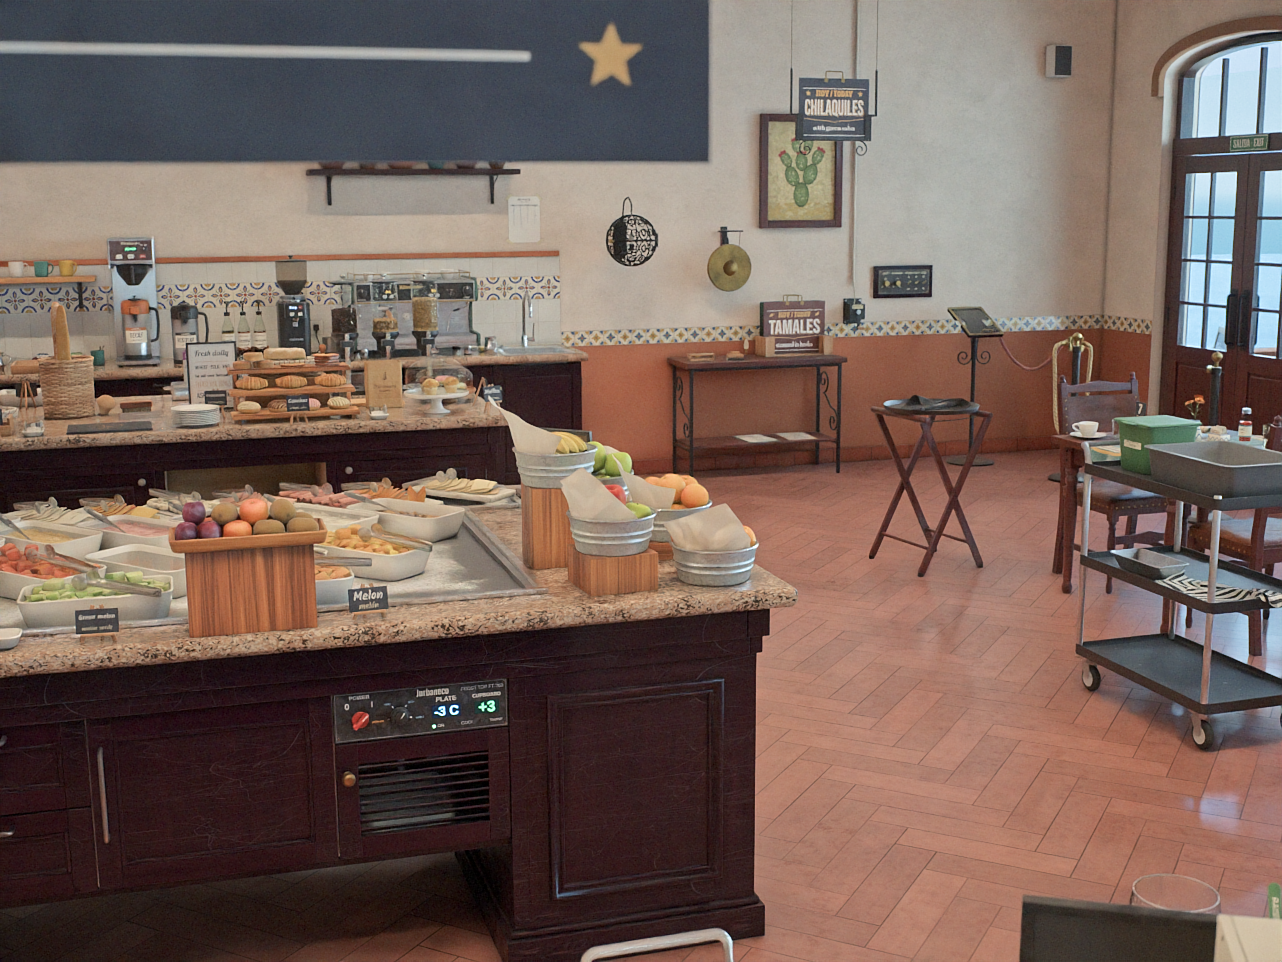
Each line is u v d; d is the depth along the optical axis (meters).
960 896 3.937
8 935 3.749
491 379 9.093
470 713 3.430
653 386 10.109
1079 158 10.777
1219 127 9.894
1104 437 6.853
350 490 4.629
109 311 8.938
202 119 0.650
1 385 8.867
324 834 3.373
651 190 9.871
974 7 10.332
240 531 3.131
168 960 3.624
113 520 4.107
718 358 10.016
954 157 10.481
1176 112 10.266
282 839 3.354
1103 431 7.319
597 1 0.692
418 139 0.679
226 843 3.317
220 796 3.295
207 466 6.215
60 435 6.006
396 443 6.421
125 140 0.642
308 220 9.252
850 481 9.876
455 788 3.792
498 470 9.204
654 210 9.900
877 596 6.973
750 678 3.623
